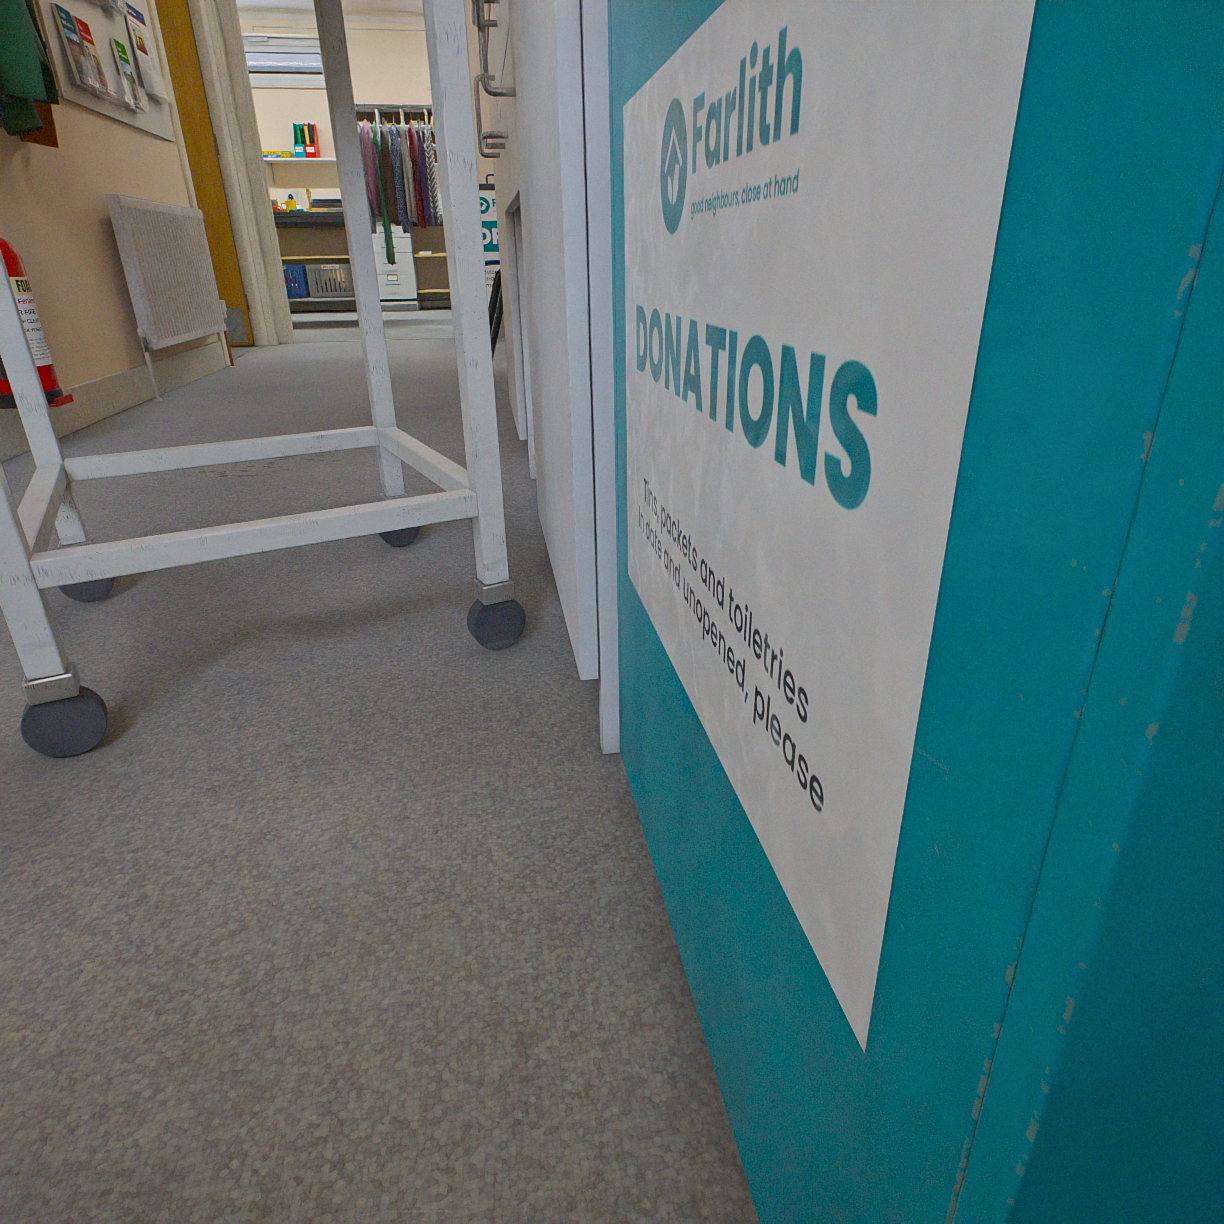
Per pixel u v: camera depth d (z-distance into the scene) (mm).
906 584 189
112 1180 427
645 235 444
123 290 2819
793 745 275
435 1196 416
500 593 959
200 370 3466
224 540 791
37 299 2266
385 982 540
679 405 397
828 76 209
